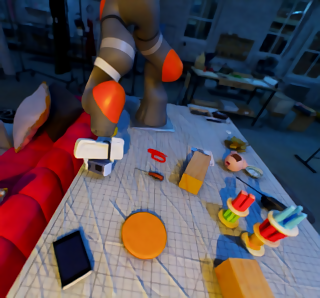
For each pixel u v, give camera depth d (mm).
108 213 585
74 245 470
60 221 537
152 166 819
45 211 1036
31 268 430
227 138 1136
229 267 435
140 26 652
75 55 6134
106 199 629
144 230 531
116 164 790
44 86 1715
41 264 440
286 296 470
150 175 767
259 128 3866
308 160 2841
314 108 6302
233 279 416
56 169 1133
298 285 497
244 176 870
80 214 566
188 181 695
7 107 2841
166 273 469
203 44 5832
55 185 1083
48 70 4857
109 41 562
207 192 739
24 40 6282
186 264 495
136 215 569
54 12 3011
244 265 434
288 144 3426
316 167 2870
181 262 497
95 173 724
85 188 654
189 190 717
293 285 495
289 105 3595
